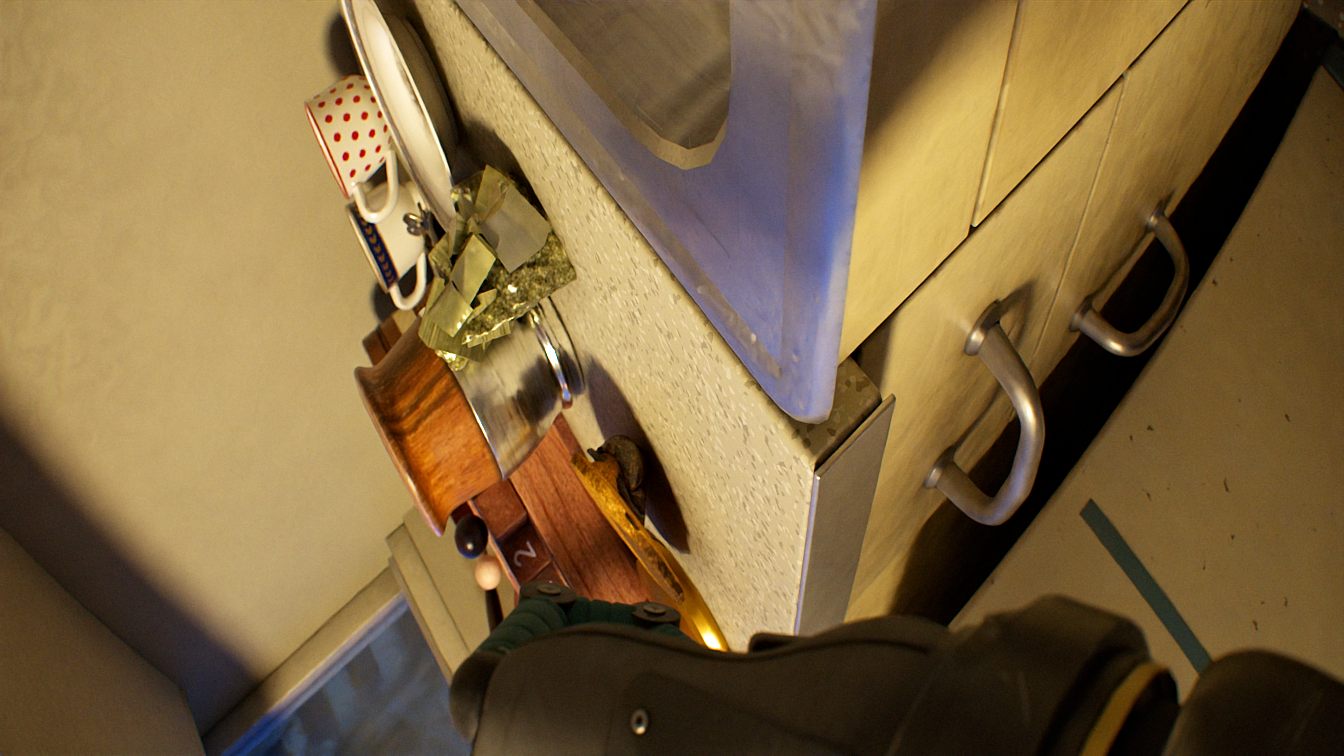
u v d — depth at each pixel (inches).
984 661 3.81
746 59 7.01
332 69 25.49
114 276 23.34
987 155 9.98
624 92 10.02
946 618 36.69
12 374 21.70
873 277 9.43
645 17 10.47
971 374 14.68
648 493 17.63
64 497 25.66
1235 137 30.48
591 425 19.45
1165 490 19.26
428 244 22.37
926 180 9.00
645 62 10.17
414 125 18.96
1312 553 17.92
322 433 33.97
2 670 19.60
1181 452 19.62
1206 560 18.36
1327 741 2.71
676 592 15.25
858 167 6.52
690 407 12.50
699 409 12.18
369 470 37.24
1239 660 3.45
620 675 5.31
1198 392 20.27
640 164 10.07
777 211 7.80
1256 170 35.05
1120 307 27.77
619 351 14.42
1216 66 17.17
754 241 8.48
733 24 6.92
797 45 6.26
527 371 16.72
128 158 21.74
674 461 14.68
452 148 17.17
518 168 14.56
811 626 13.47
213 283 26.45
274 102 24.62
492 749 5.61
